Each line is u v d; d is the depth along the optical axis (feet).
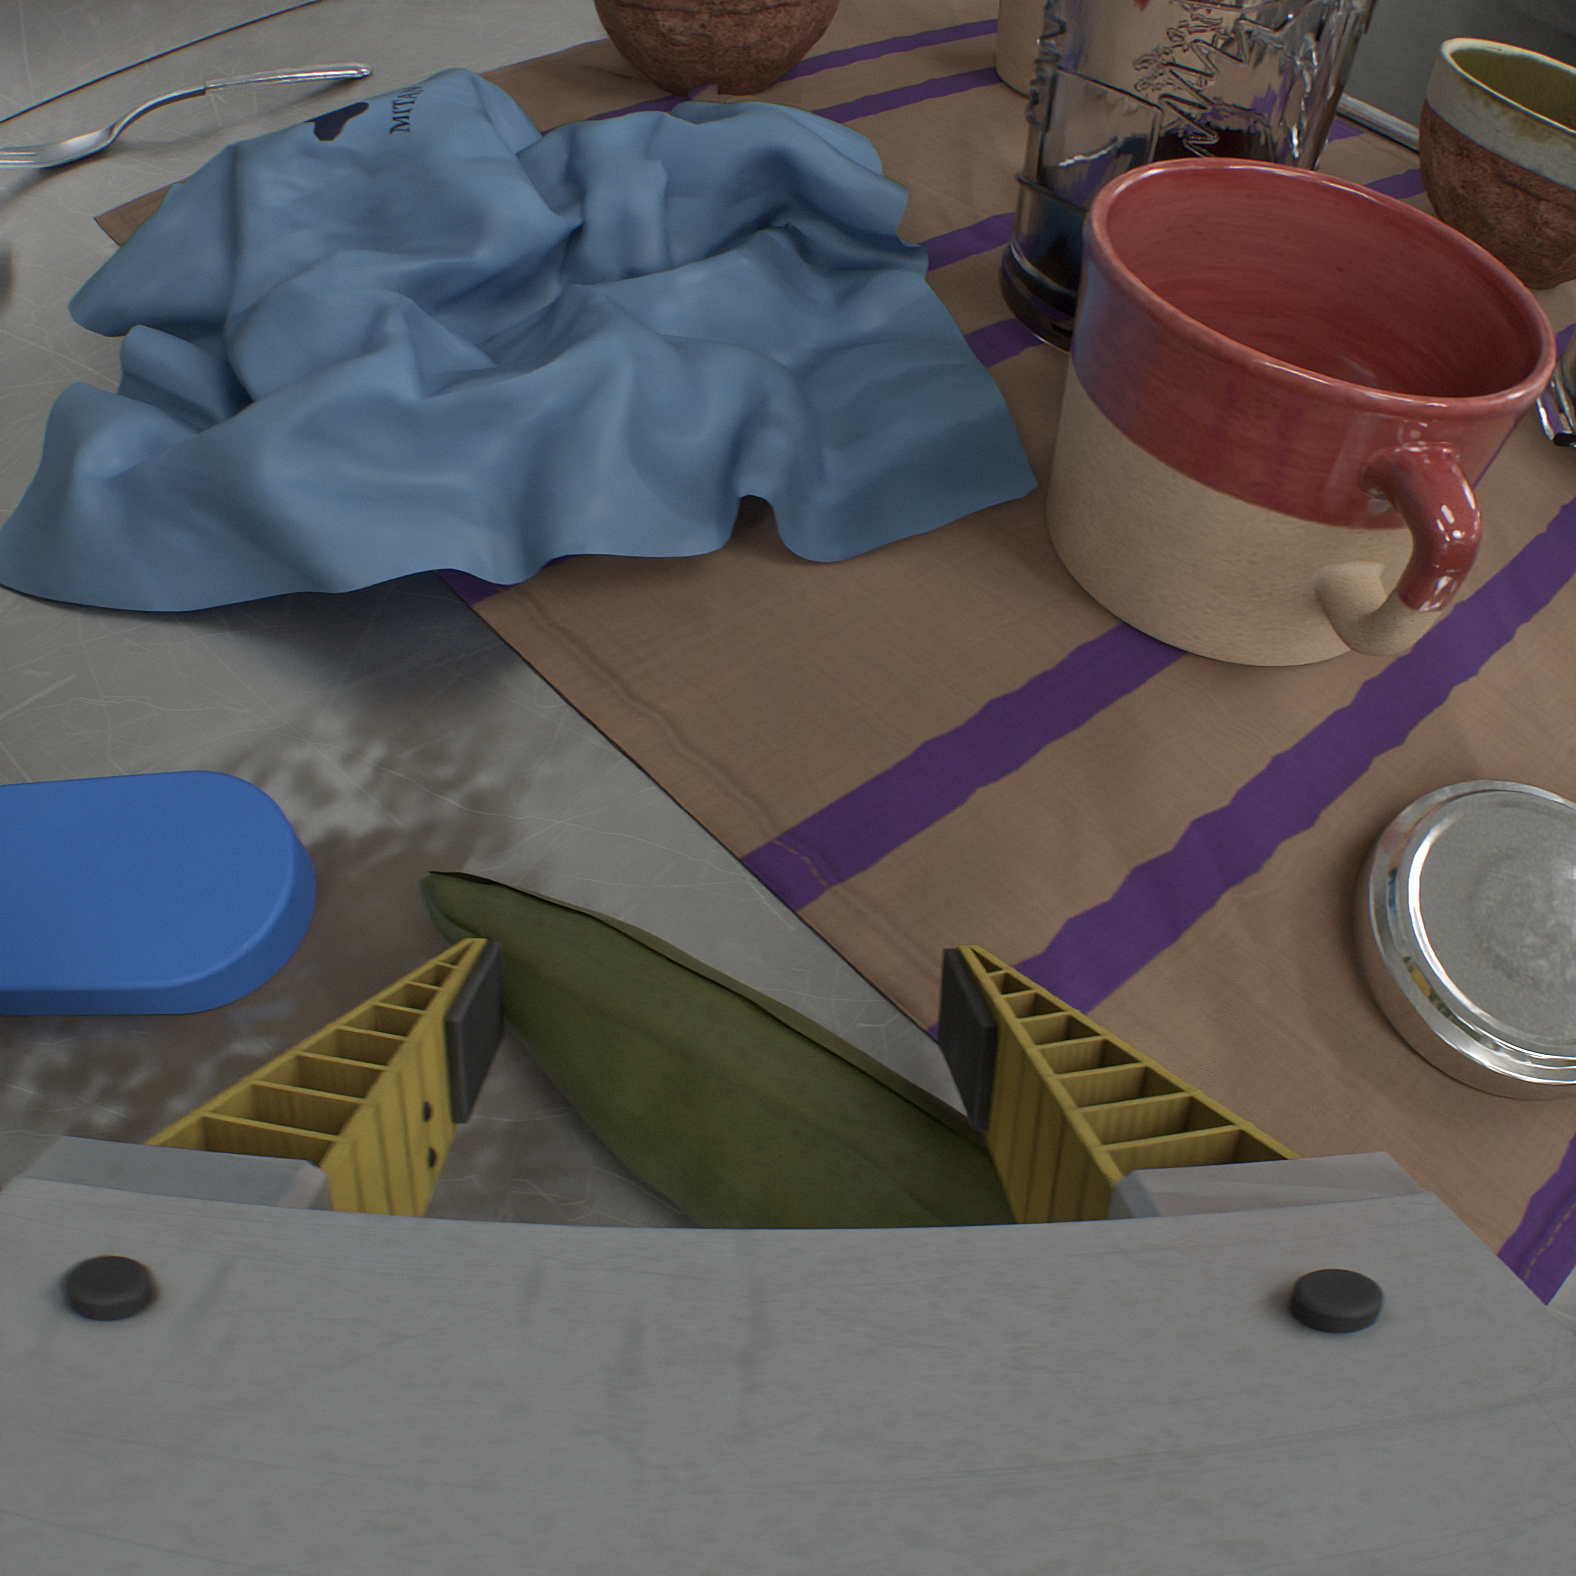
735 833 0.744
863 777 0.769
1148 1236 0.275
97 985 0.626
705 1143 0.542
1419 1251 0.260
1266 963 0.706
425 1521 0.173
